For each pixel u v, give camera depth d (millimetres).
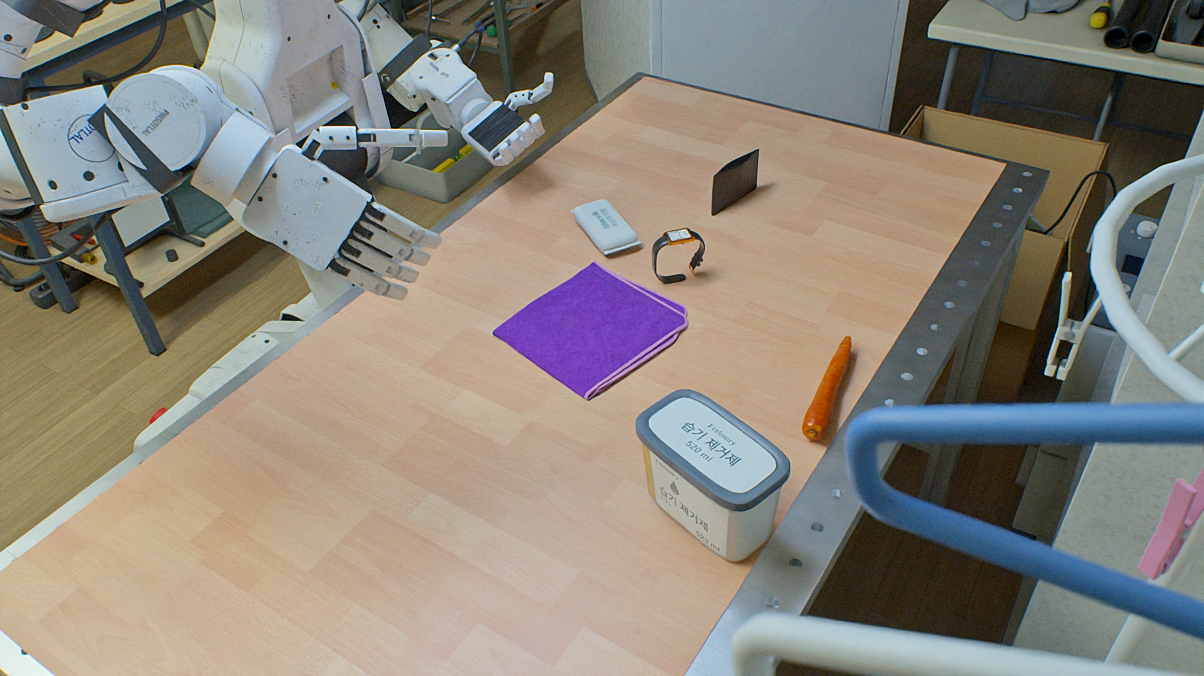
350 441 1062
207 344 2414
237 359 1775
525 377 1126
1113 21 2110
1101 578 267
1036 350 2239
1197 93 3124
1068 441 244
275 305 2522
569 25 3805
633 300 1213
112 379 2332
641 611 879
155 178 779
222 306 2531
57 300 2526
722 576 903
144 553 959
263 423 1091
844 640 213
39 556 963
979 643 1678
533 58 3591
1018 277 1881
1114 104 2537
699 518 904
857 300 1202
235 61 1178
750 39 2188
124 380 2327
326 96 1299
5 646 887
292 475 1028
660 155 1497
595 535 947
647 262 1286
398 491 1003
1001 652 193
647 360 1138
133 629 892
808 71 2269
